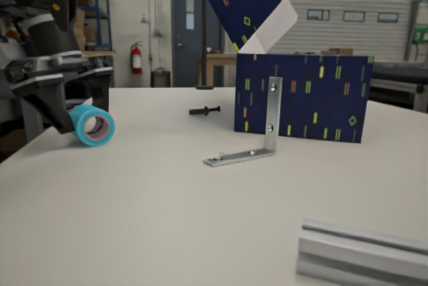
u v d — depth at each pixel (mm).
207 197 285
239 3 460
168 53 5174
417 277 163
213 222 244
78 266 192
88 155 394
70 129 411
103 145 436
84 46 2514
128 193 291
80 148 421
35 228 232
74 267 191
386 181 328
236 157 381
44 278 182
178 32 5208
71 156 389
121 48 5019
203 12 1036
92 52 2366
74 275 184
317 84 460
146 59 5137
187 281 181
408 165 376
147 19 4968
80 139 419
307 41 5498
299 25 5394
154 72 4836
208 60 3732
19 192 290
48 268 190
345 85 448
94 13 4349
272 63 472
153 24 5005
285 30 731
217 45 5385
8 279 180
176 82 5435
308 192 299
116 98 862
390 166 372
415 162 387
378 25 5662
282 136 498
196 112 643
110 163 367
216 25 5288
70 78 1885
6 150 1885
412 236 229
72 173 336
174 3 5070
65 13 286
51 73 397
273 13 730
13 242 215
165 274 186
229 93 1003
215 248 212
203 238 223
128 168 352
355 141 464
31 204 268
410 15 5720
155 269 190
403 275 173
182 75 5420
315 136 480
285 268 193
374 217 255
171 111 689
